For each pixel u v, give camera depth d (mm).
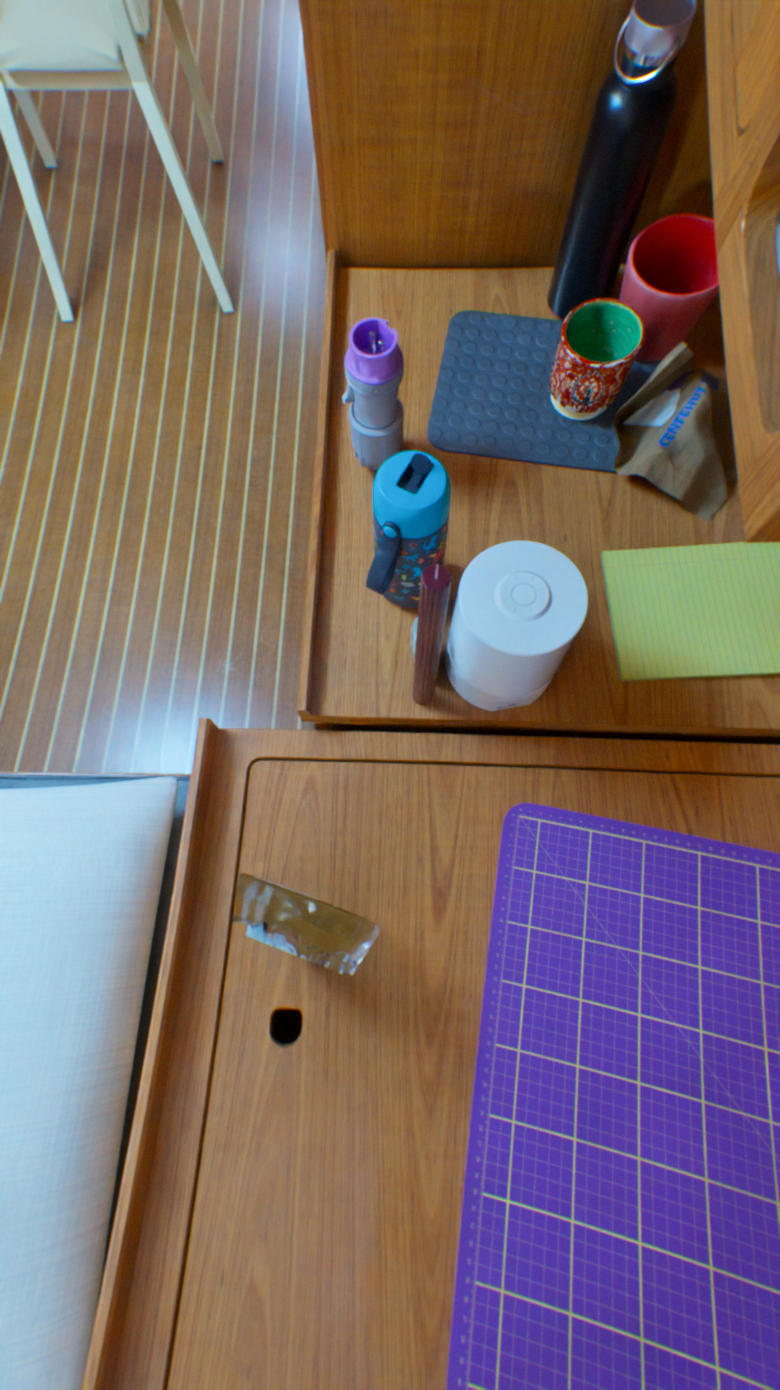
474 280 914
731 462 809
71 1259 657
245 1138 614
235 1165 609
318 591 758
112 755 1491
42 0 1508
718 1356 571
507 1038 633
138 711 1524
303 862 688
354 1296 582
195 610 1607
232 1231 595
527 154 810
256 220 2000
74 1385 649
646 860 684
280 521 1687
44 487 1719
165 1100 624
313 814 704
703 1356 571
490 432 832
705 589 754
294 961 658
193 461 1745
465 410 843
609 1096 620
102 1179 686
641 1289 581
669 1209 596
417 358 875
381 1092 623
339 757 724
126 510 1698
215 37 2209
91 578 1636
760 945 659
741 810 702
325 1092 623
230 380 1827
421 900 674
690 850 687
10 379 1823
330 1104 621
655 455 770
